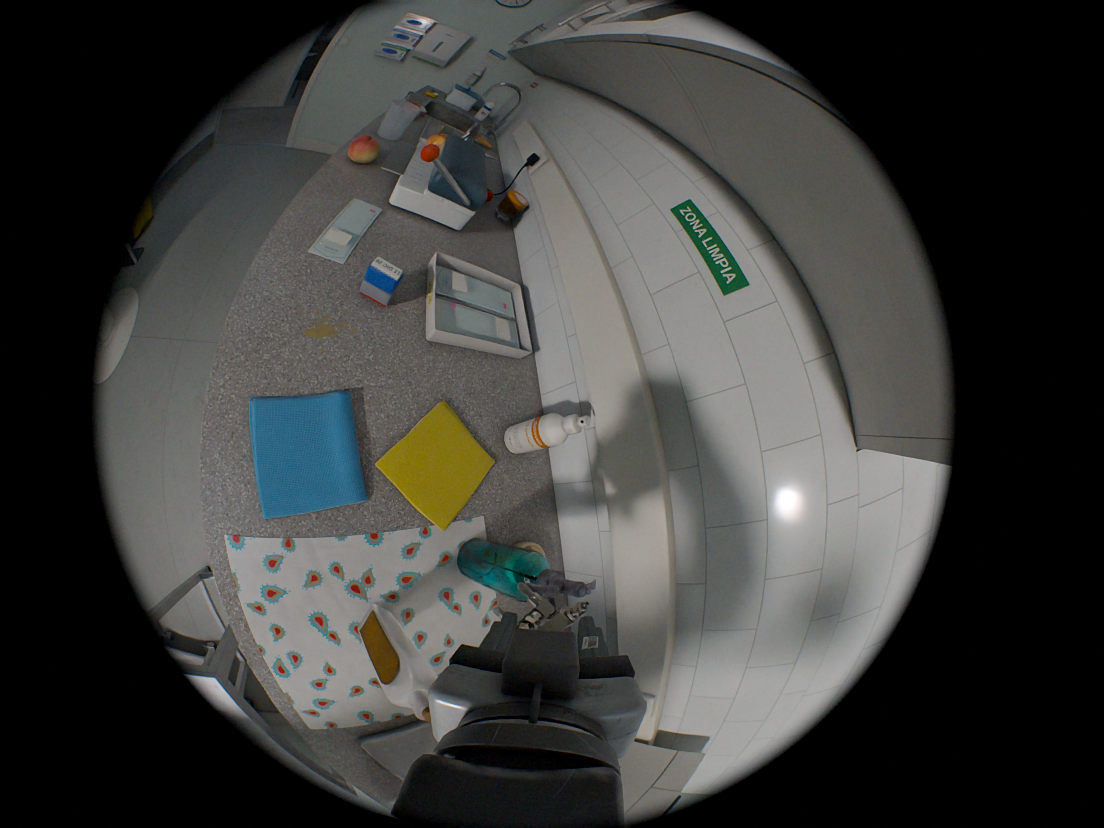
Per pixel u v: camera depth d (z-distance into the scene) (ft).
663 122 0.880
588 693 0.199
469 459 1.321
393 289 1.095
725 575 0.834
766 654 0.465
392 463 1.038
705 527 0.976
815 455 0.612
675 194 1.100
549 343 1.869
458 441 1.307
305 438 0.802
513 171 2.529
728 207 0.862
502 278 1.786
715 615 0.797
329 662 0.502
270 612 0.442
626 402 1.244
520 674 0.213
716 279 0.988
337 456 0.870
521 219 2.271
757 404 0.859
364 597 0.765
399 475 1.045
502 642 0.395
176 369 1.248
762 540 0.741
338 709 0.362
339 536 0.799
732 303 0.942
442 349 1.417
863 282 0.200
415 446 1.138
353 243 1.120
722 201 0.880
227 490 0.502
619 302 1.324
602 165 1.511
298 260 0.873
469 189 1.374
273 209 2.493
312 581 0.642
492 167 2.604
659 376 1.250
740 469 0.894
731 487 0.915
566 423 1.258
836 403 0.541
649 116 0.978
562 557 1.611
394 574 0.898
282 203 2.632
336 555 0.760
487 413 1.523
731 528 0.875
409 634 0.815
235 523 0.488
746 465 0.874
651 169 1.194
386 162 1.150
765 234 0.735
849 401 0.482
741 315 0.911
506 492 1.459
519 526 1.449
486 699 0.189
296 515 0.700
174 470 1.055
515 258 2.210
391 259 1.296
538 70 2.148
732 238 0.889
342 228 1.073
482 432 1.462
